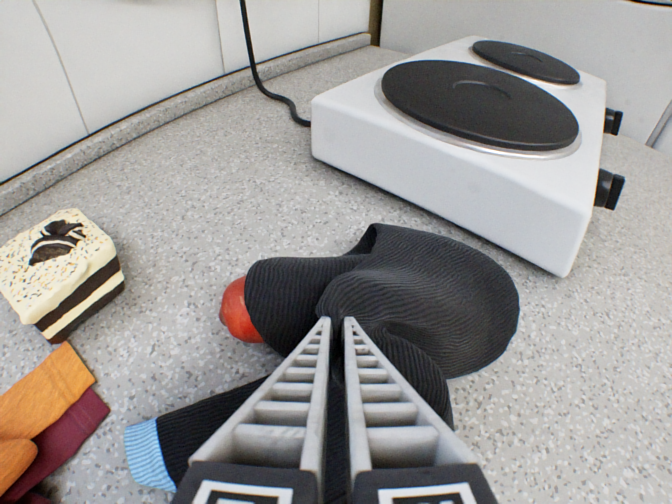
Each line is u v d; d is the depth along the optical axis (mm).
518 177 211
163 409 166
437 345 167
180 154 338
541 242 223
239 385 180
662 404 168
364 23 623
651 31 370
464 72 317
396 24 611
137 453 135
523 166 217
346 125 272
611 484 139
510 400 178
